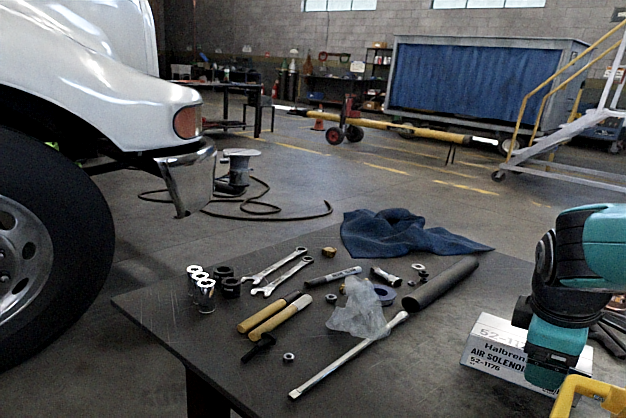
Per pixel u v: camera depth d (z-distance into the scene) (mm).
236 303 678
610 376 564
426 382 532
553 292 443
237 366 538
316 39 11739
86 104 1298
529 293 773
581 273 336
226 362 544
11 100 1377
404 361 569
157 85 1498
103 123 1355
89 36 1630
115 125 1386
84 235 1469
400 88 6973
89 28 1631
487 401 507
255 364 544
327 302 700
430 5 9543
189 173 1681
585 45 5763
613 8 7423
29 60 1159
